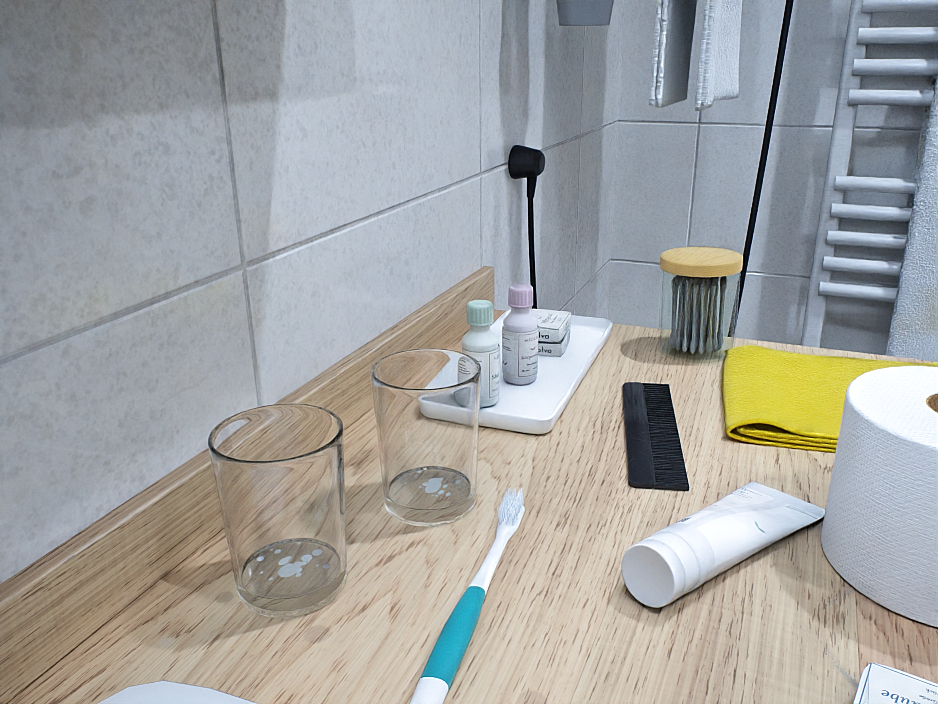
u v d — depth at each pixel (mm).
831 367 709
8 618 360
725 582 444
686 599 430
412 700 356
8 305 355
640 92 1376
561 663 387
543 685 374
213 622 416
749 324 1439
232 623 415
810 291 1298
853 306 1362
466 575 451
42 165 361
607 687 372
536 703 364
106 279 404
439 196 759
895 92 1151
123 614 423
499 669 383
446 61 735
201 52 444
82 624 400
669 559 408
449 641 386
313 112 551
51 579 379
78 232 384
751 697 366
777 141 1320
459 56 759
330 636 406
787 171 1330
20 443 370
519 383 688
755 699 365
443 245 782
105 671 384
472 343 629
